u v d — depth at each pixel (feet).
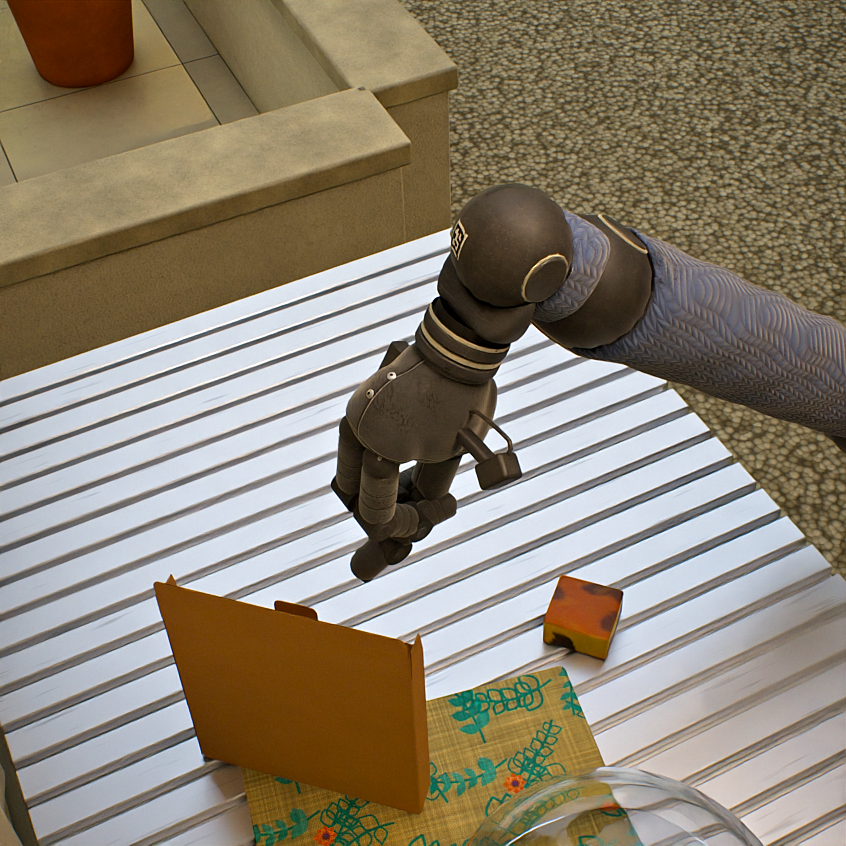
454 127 10.529
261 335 5.020
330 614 4.131
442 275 2.833
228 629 3.267
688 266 3.071
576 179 10.013
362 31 8.543
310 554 4.295
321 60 8.489
